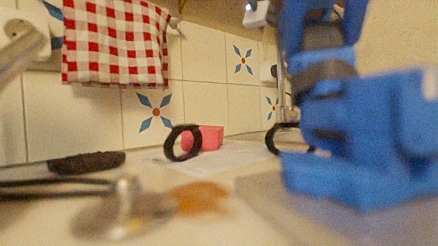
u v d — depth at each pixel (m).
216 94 0.637
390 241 0.087
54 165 0.280
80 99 0.418
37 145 0.376
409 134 0.107
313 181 0.134
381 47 0.772
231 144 0.495
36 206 0.184
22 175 0.297
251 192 0.161
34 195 0.198
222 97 0.652
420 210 0.112
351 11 0.178
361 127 0.132
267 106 0.793
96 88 0.435
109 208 0.149
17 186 0.246
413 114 0.108
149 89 0.506
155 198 0.165
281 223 0.126
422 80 0.110
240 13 0.714
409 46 0.717
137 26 0.416
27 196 0.198
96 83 0.413
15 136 0.358
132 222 0.131
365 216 0.108
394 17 0.742
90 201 0.190
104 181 0.230
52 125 0.389
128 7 0.409
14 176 0.293
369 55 0.800
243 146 0.457
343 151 0.170
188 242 0.121
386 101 0.118
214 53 0.634
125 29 0.407
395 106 0.115
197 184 0.220
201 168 0.286
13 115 0.357
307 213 0.114
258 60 0.765
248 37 0.738
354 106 0.136
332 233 0.095
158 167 0.305
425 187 0.124
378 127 0.123
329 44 0.195
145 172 0.281
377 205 0.113
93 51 0.370
